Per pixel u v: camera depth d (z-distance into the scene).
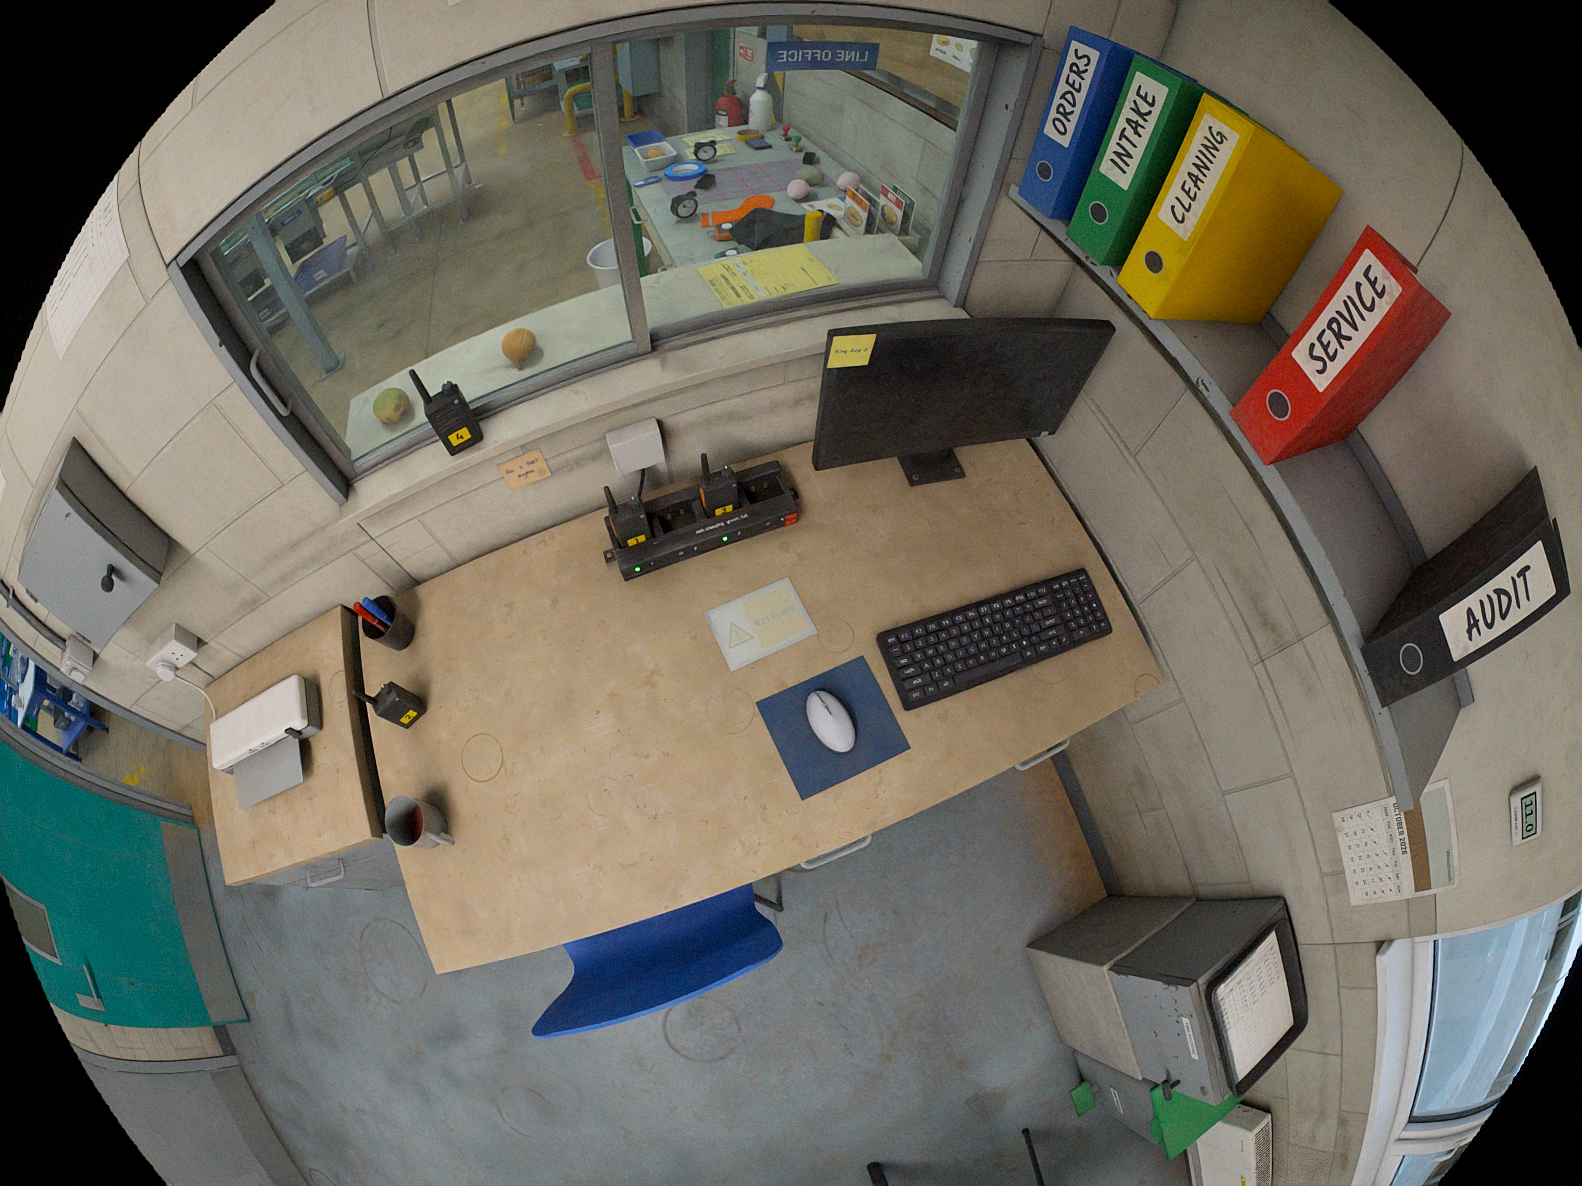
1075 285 0.916
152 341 0.250
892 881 1.568
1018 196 0.628
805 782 0.919
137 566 0.412
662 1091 1.313
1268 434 0.443
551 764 0.904
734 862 0.874
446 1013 1.320
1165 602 1.049
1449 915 0.377
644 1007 0.746
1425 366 0.319
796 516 1.032
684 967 0.884
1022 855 1.605
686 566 1.032
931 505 1.104
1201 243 0.405
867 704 0.966
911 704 0.960
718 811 0.899
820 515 1.081
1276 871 0.861
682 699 0.954
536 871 0.844
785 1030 1.407
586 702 0.942
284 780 0.767
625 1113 1.274
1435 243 0.176
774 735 0.941
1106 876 1.550
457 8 0.179
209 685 0.837
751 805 0.905
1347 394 0.351
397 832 0.788
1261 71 0.238
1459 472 0.326
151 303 0.205
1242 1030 0.728
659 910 0.841
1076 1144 1.260
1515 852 0.236
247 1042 1.065
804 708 0.958
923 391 0.869
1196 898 1.145
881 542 1.070
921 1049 1.399
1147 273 0.493
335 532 0.774
